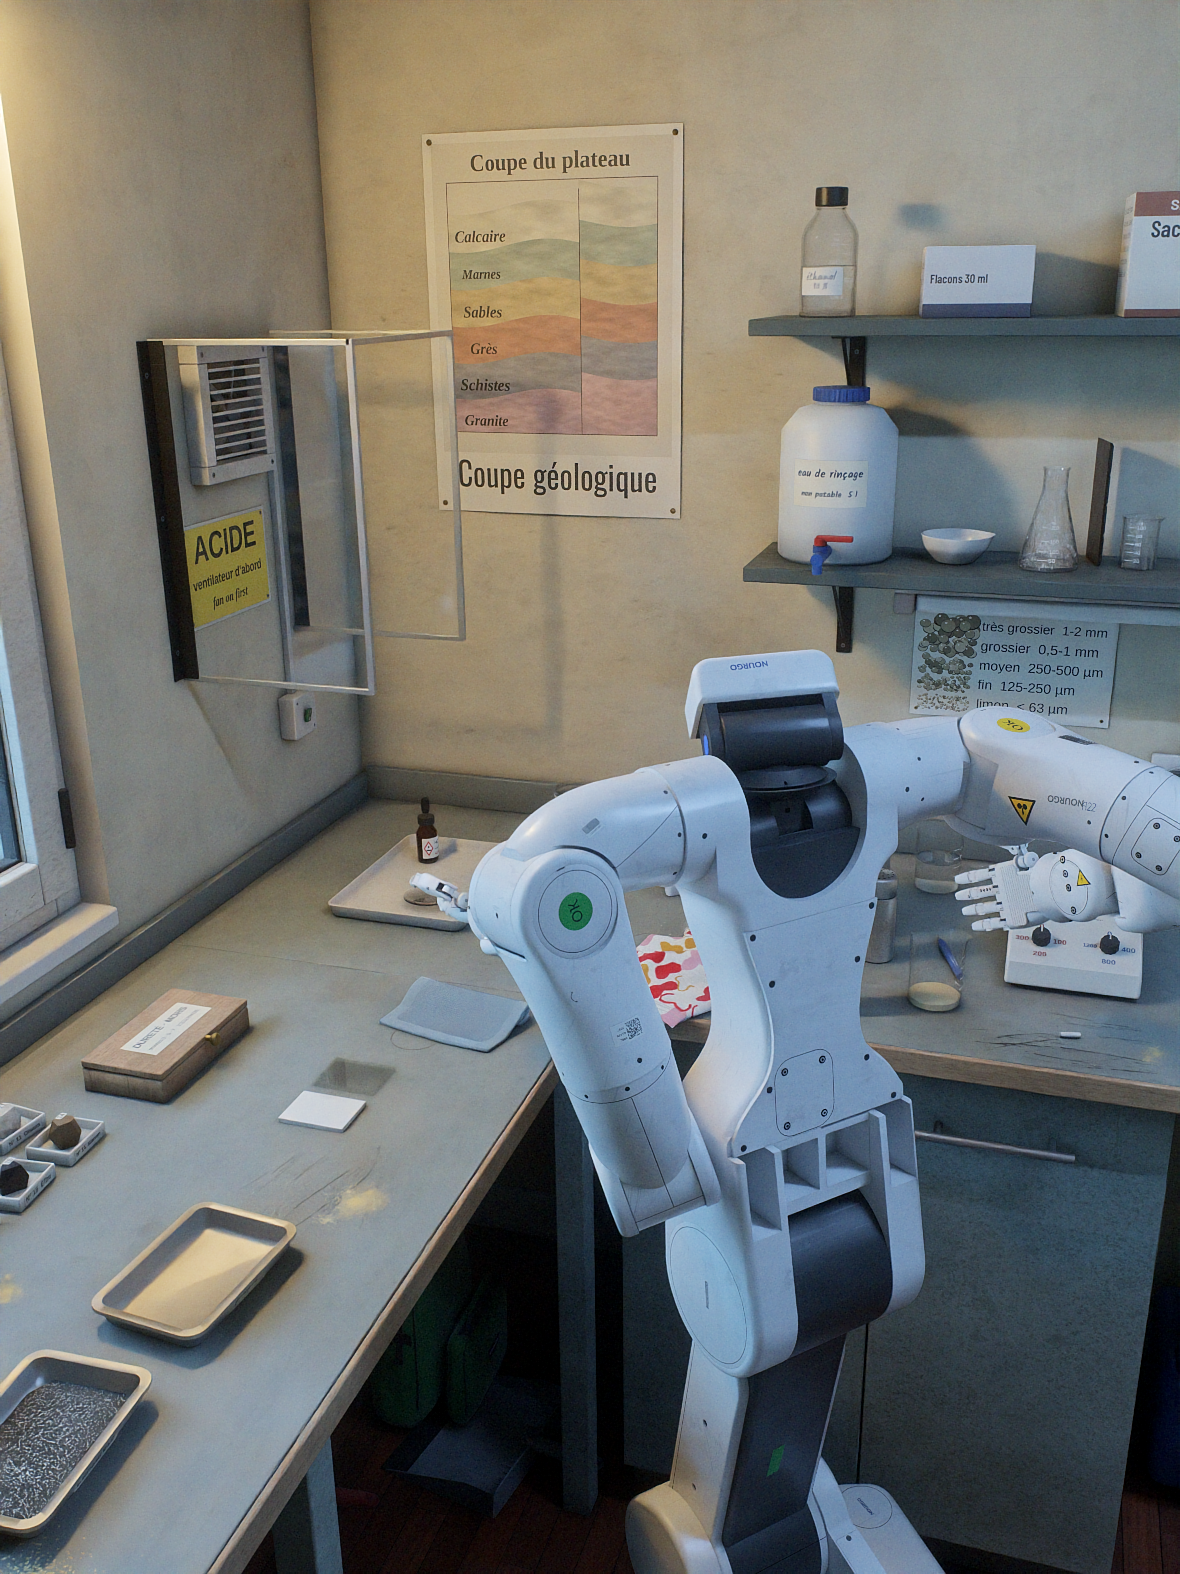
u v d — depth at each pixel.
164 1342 1.279
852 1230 1.304
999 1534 1.989
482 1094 1.663
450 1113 1.626
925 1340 1.924
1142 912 1.390
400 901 2.173
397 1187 1.494
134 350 1.877
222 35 2.000
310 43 2.225
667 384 2.227
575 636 2.414
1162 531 2.081
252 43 2.073
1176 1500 2.210
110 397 1.839
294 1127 1.602
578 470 2.314
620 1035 1.110
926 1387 1.948
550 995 1.106
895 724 1.298
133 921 1.991
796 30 2.016
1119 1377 1.851
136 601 1.931
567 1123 1.968
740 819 1.173
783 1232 1.247
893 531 2.198
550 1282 2.708
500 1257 2.779
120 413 1.861
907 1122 1.315
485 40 2.148
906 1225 1.316
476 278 2.265
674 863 1.156
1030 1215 1.815
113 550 1.873
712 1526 1.458
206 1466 1.144
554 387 2.283
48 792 1.828
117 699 1.910
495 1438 2.339
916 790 1.262
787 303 2.138
